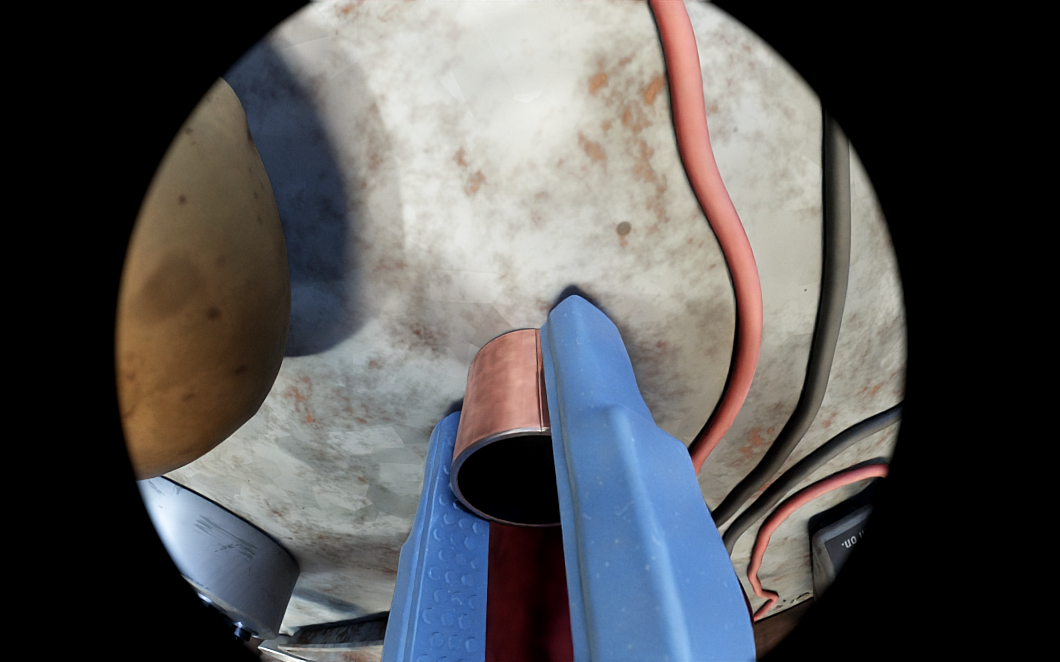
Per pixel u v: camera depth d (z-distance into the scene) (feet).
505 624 0.336
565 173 0.231
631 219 0.248
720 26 0.171
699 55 0.184
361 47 0.187
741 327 0.285
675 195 0.236
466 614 0.224
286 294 0.193
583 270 0.273
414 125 0.215
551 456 0.336
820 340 0.288
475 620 0.225
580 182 0.234
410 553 0.246
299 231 0.259
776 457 0.387
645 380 0.338
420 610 0.208
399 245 0.265
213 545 0.496
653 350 0.317
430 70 0.196
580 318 0.228
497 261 0.271
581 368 0.195
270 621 0.549
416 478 0.451
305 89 0.200
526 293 0.286
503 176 0.234
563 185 0.236
